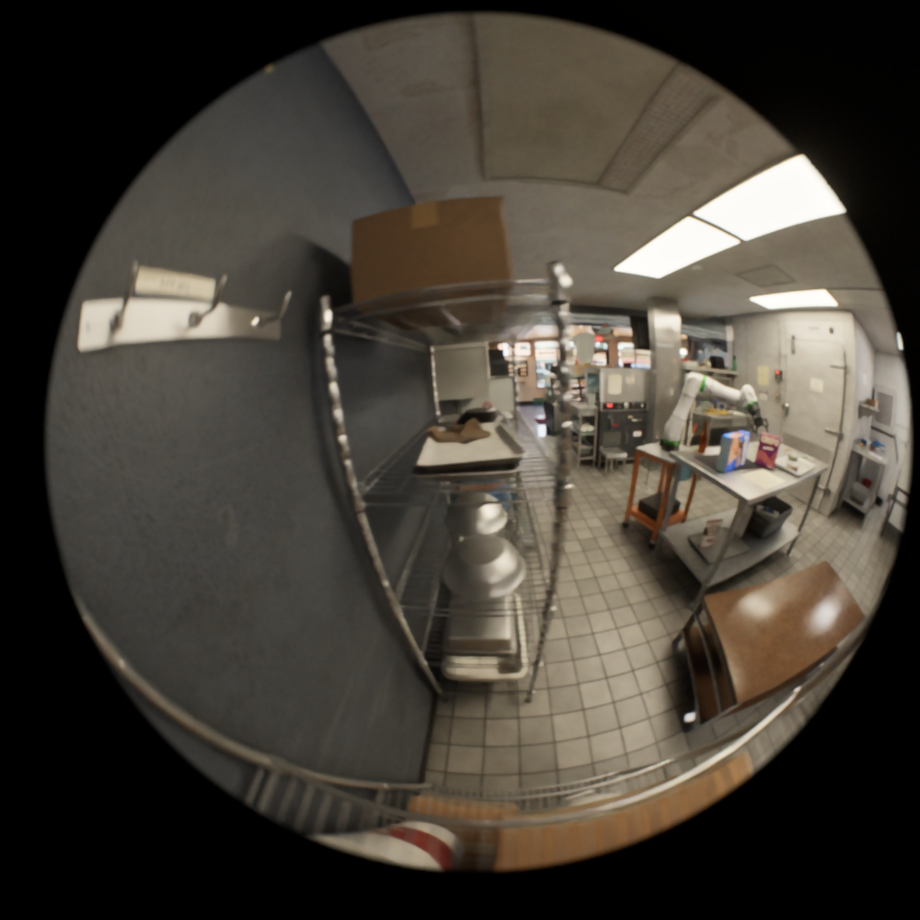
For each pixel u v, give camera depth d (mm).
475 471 524
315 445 409
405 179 734
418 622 813
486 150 578
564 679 865
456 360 1276
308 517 368
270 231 220
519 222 1233
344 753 193
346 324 507
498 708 756
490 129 451
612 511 2319
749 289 1342
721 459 1024
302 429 373
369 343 630
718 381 2779
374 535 605
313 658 274
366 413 618
